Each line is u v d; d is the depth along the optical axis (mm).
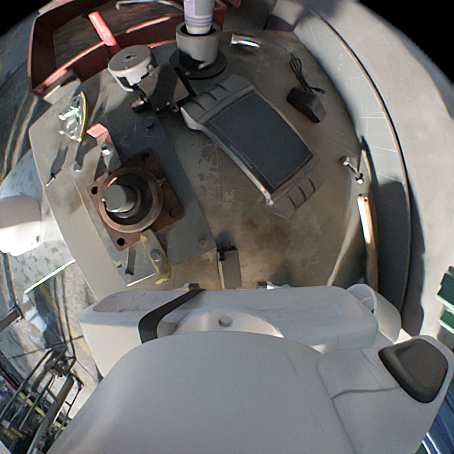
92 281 297
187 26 78
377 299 221
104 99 182
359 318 72
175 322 94
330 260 300
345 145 219
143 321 75
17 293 1266
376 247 293
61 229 259
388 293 289
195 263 292
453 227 89
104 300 118
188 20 66
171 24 132
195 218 256
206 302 118
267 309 102
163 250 253
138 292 144
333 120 201
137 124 199
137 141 210
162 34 161
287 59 153
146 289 306
